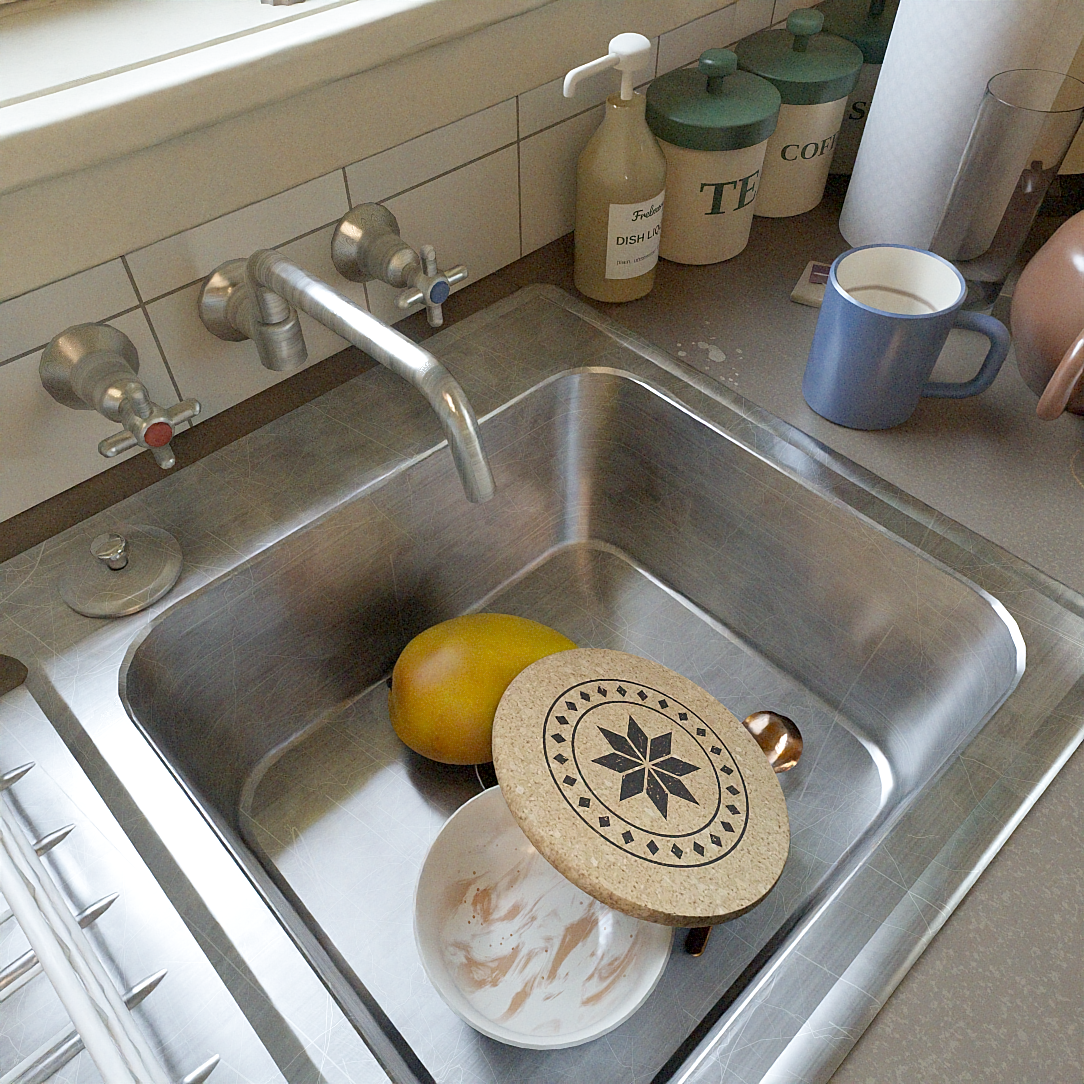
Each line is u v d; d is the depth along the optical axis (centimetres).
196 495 57.2
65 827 43.6
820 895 57.3
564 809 51.1
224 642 55.5
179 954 39.9
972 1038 37.3
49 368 51.8
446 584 68.6
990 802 43.5
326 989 38.3
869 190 72.1
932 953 39.4
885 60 68.0
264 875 52.4
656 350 66.4
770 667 68.8
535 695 57.3
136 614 51.1
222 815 57.0
